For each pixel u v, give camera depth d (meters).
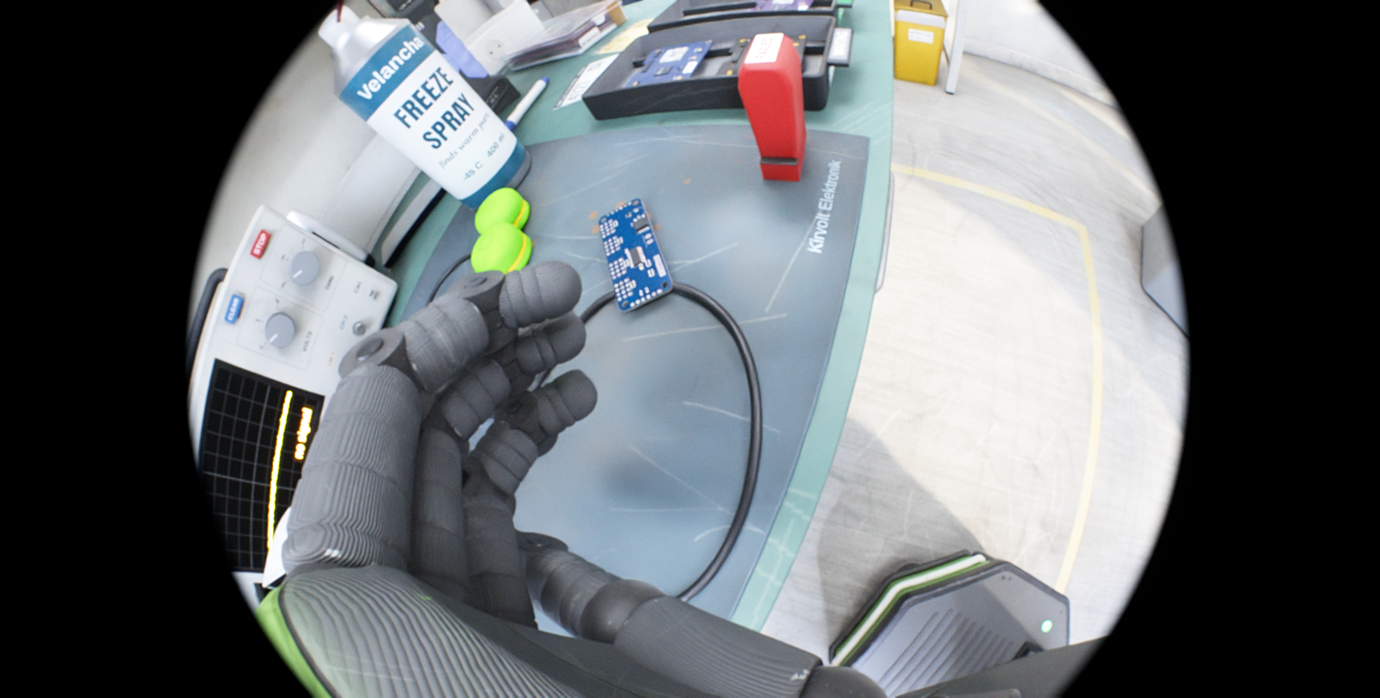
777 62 0.096
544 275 0.071
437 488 0.052
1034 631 0.317
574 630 0.061
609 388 0.147
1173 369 0.418
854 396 0.816
